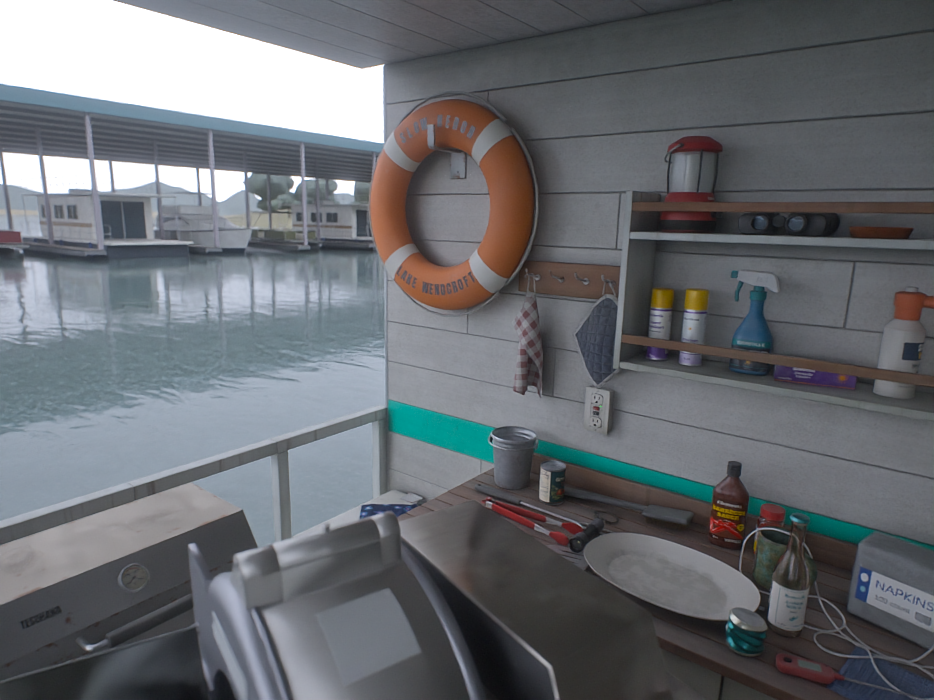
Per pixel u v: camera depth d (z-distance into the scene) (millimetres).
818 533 1387
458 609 828
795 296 1348
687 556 1355
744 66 1338
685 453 1559
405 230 1940
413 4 1411
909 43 1161
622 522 1544
